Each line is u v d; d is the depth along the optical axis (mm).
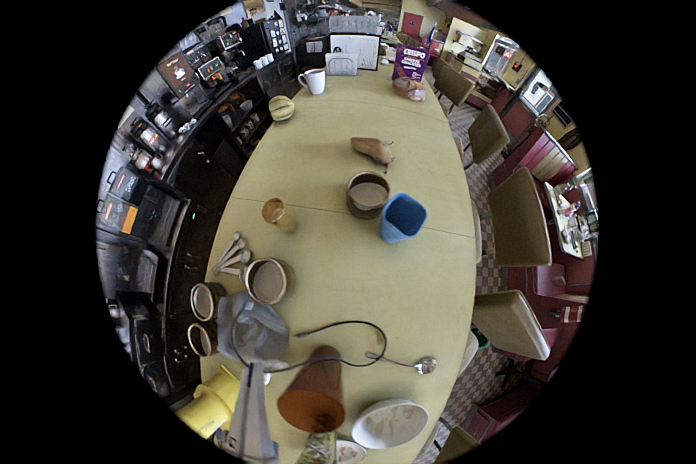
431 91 541
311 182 350
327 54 456
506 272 1062
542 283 649
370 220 321
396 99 481
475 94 1869
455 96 821
